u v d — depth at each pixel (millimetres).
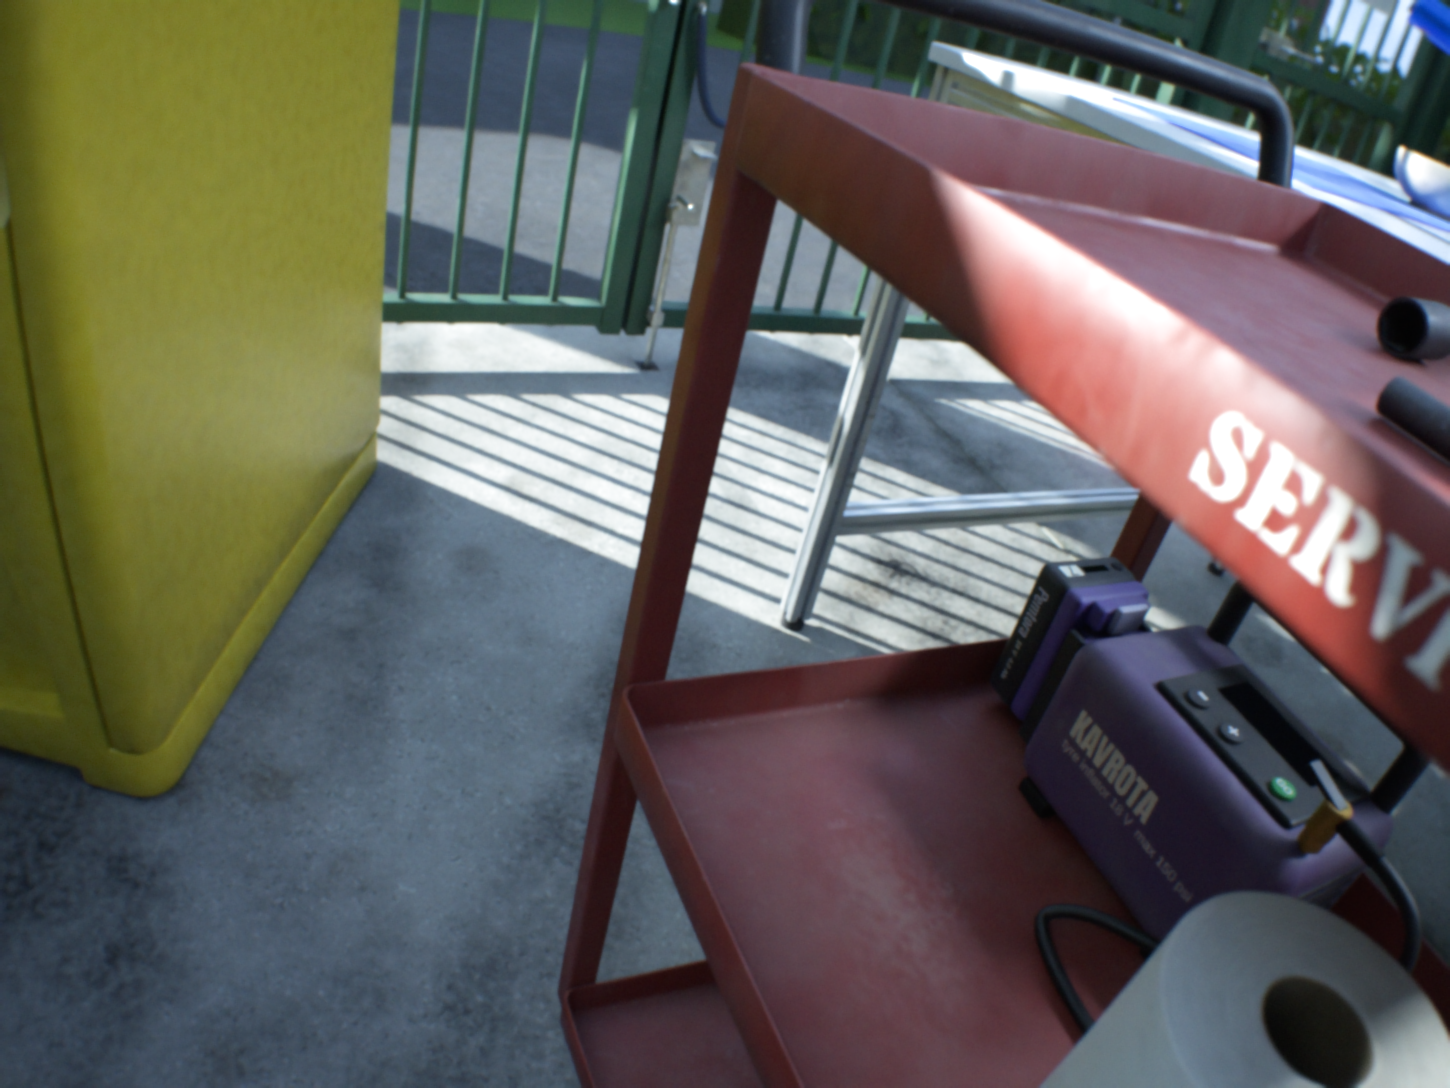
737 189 449
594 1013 835
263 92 968
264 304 1104
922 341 2822
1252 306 442
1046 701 669
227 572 1142
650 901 1113
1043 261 261
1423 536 168
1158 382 228
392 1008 932
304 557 1412
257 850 1045
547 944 1037
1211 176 543
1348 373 387
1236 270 507
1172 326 223
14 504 830
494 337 2262
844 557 1796
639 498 1818
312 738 1199
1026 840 624
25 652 980
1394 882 424
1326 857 481
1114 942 565
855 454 1414
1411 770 495
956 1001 513
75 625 909
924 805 634
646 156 2027
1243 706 562
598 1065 795
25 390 764
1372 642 179
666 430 536
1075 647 642
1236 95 560
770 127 397
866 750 667
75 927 904
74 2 618
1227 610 615
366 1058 881
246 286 1045
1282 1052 292
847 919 548
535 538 1650
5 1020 800
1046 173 501
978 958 540
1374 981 280
